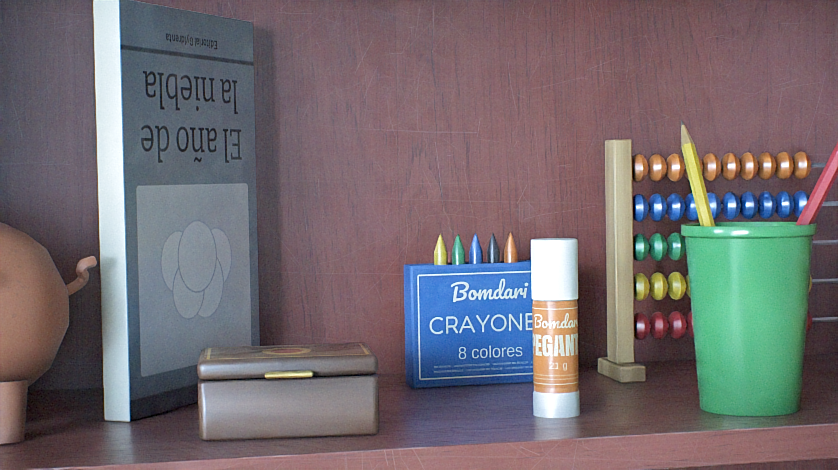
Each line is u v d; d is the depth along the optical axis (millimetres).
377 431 737
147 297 803
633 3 992
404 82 961
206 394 725
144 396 800
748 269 763
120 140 782
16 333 722
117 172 783
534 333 785
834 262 1030
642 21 994
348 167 955
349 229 957
